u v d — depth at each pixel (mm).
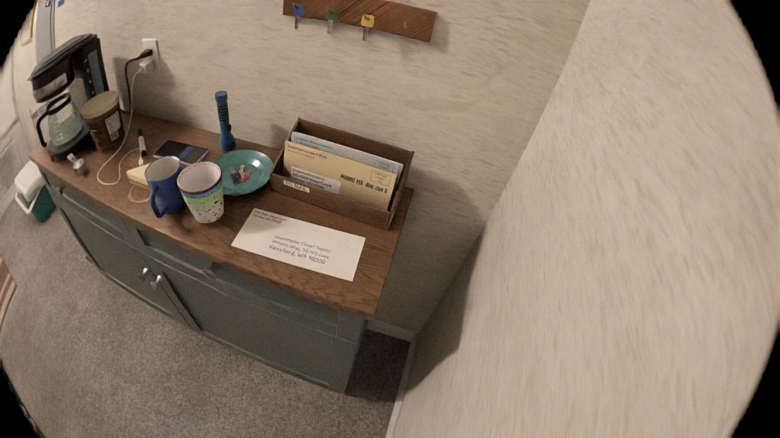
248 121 784
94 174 632
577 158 391
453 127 660
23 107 1071
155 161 568
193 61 686
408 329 1313
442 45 547
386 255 632
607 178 304
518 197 610
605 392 201
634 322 201
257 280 610
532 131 613
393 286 1117
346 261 605
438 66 578
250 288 665
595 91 366
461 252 913
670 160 200
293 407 1090
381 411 1138
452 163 722
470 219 821
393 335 1357
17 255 1079
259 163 732
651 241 209
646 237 217
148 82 761
